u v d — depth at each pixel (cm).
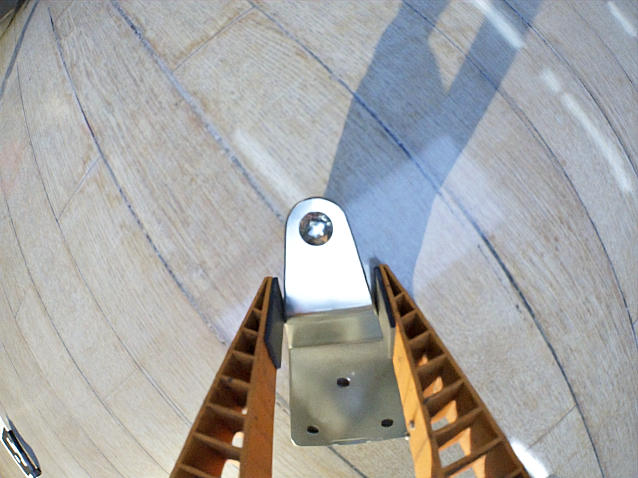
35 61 15.7
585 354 12.4
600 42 11.6
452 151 13.0
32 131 15.6
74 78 15.0
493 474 5.3
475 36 12.6
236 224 14.0
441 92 13.0
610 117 11.9
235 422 7.1
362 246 13.5
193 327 14.4
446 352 7.7
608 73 11.7
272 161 13.8
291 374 13.3
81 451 16.1
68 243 15.2
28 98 15.7
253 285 14.0
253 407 6.9
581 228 12.4
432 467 5.1
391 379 13.0
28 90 15.7
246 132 13.9
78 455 16.2
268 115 13.8
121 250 14.7
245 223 14.0
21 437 17.6
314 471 14.0
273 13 13.6
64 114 15.1
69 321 15.4
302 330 12.1
